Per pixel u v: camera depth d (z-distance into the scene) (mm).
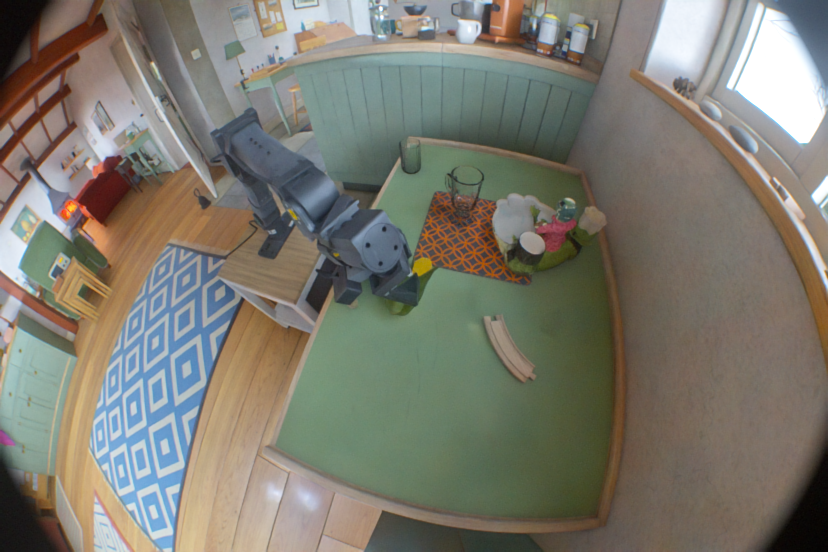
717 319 175
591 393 373
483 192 680
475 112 877
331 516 622
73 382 697
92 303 1173
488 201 655
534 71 646
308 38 2012
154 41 742
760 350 87
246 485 656
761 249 103
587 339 434
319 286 894
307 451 350
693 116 194
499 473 319
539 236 470
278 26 1695
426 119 968
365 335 473
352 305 487
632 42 321
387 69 798
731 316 149
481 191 683
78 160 1853
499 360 432
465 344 454
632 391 332
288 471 717
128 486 449
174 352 972
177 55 928
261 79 1592
